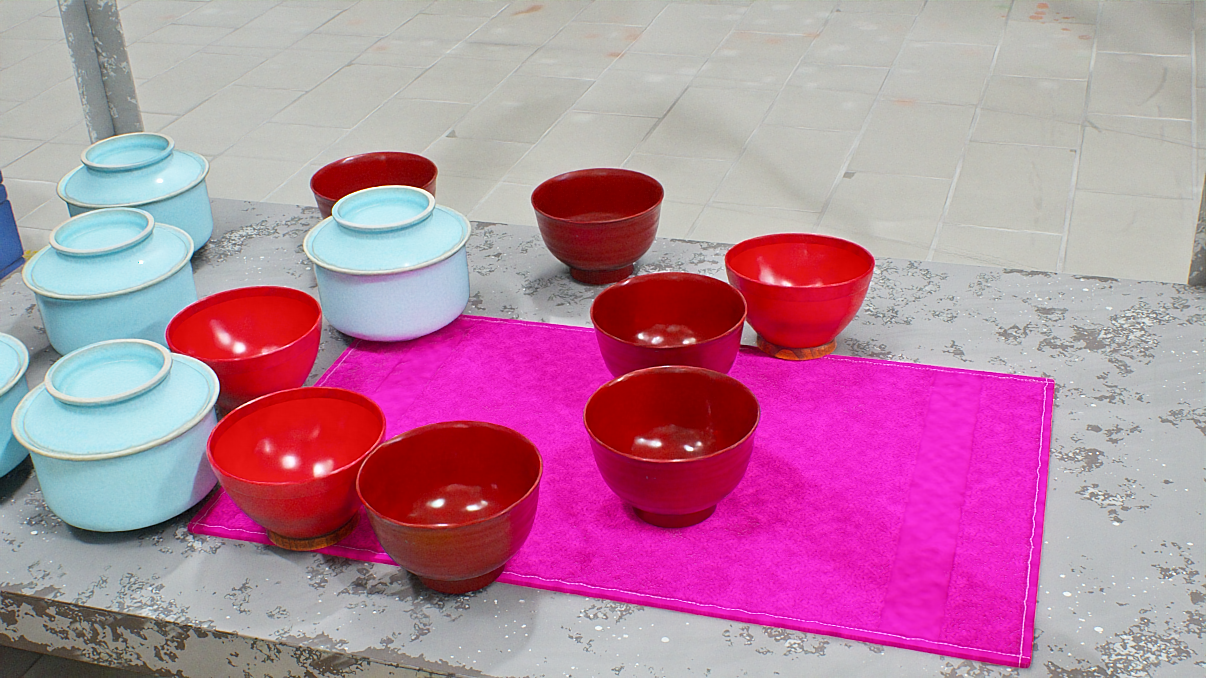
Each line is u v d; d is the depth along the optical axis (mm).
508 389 1171
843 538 983
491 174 2072
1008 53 2398
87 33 1485
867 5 2659
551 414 1135
